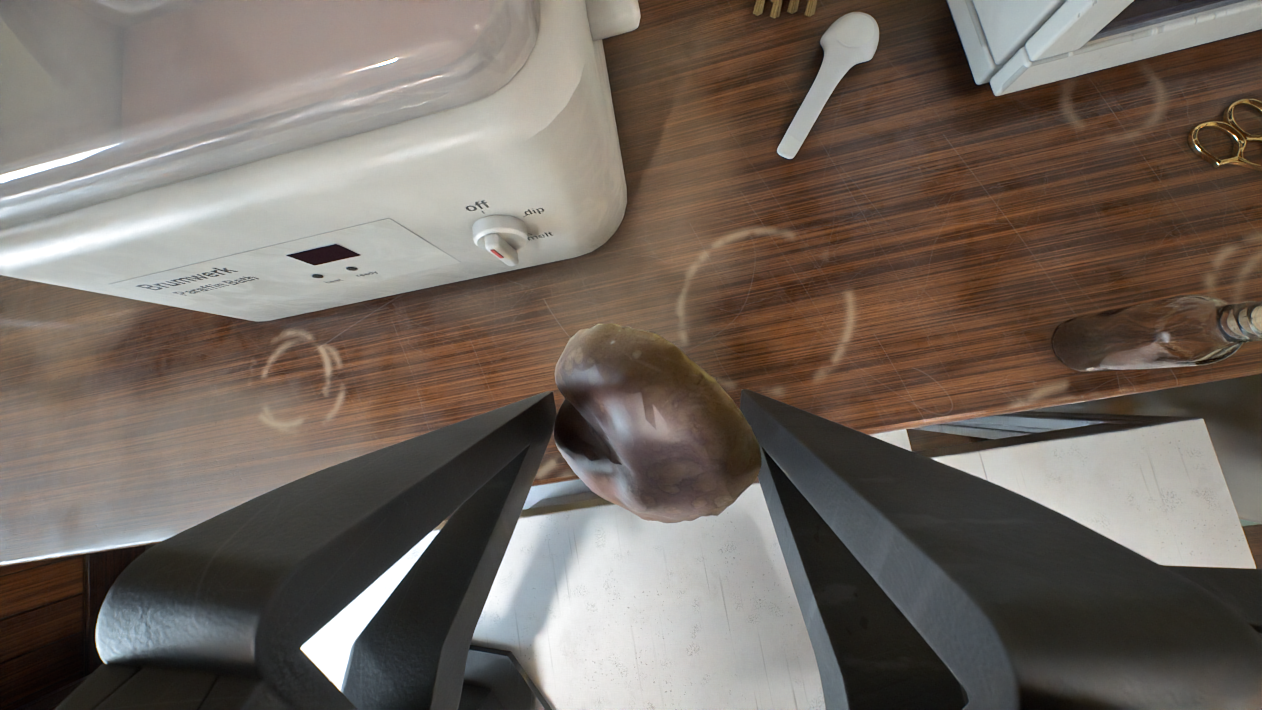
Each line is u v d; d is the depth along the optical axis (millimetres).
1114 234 282
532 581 473
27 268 221
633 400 79
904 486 52
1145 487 396
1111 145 288
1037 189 292
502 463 85
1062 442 411
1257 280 267
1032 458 413
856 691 59
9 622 1075
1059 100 297
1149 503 394
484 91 179
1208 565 382
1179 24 246
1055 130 295
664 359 78
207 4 280
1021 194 294
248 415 368
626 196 322
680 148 336
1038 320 283
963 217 298
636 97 346
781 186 320
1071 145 292
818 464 63
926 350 291
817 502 64
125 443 384
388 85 187
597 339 85
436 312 352
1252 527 936
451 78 185
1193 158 280
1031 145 296
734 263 319
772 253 315
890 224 305
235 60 271
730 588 441
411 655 67
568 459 105
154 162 207
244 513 51
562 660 458
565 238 289
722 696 430
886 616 65
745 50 337
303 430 358
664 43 348
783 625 429
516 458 95
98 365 399
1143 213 281
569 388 92
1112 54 260
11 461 402
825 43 311
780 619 431
